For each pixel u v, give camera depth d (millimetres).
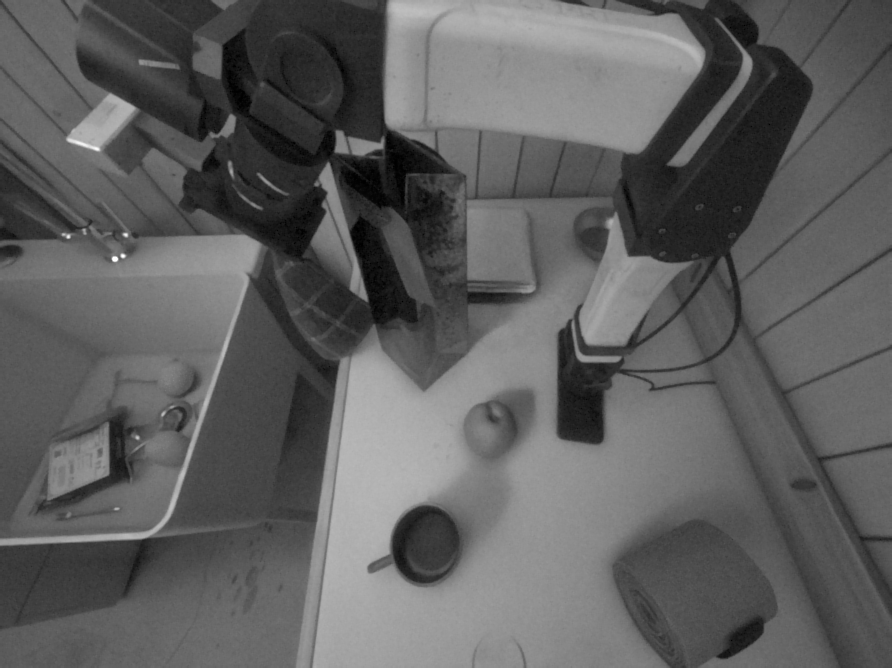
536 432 541
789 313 474
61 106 613
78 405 895
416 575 398
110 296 765
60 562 961
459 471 512
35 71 566
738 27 189
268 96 170
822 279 429
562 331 622
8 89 587
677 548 389
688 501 494
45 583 925
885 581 376
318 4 148
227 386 636
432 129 199
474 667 404
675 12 200
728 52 161
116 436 801
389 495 495
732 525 479
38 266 727
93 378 933
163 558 1206
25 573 882
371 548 462
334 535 469
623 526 477
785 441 464
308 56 160
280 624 1119
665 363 603
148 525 759
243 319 691
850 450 406
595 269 709
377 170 319
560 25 166
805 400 454
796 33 451
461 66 172
